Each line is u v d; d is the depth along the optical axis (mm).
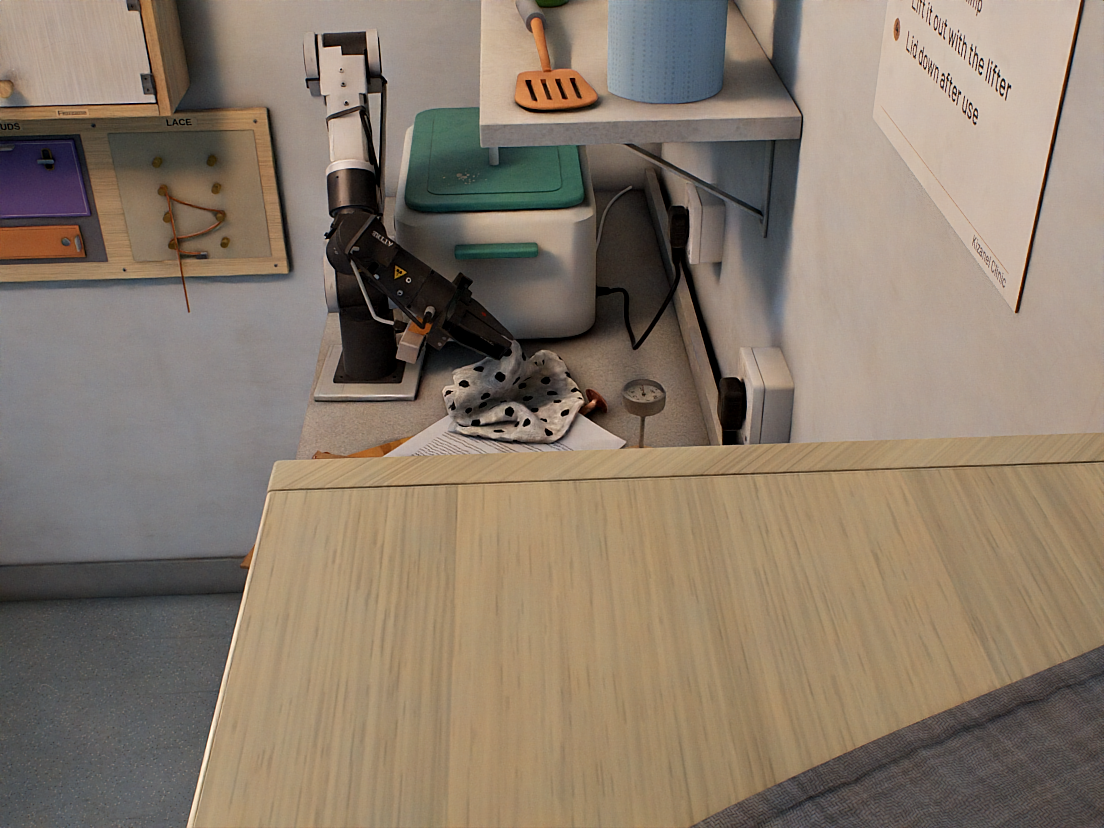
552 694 357
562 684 360
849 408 1019
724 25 1165
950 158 763
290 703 355
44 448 2467
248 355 2375
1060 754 335
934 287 805
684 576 398
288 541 415
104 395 2408
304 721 349
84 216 2187
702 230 1582
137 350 2359
